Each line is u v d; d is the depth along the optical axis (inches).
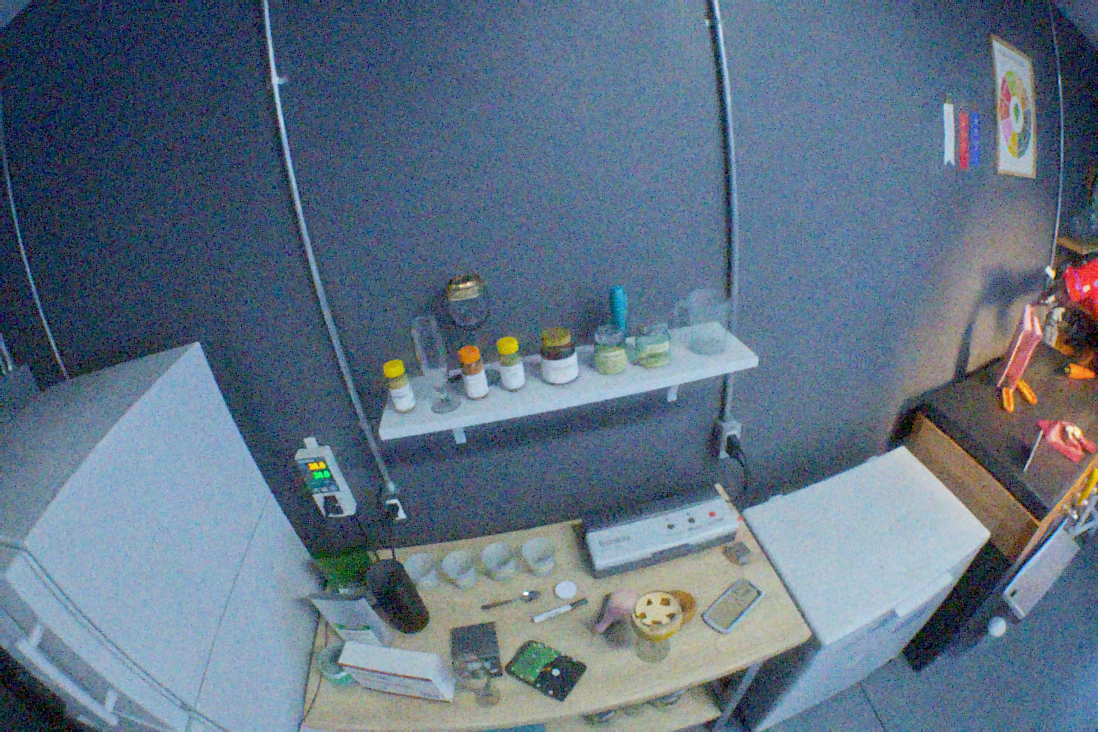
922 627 44.65
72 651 11.52
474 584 43.75
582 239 37.59
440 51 29.59
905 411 54.04
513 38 29.86
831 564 38.97
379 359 39.64
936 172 38.37
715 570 40.63
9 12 13.29
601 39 30.58
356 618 34.95
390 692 31.94
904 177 38.30
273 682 29.16
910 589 32.38
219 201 31.39
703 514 44.00
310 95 29.35
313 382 39.66
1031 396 39.09
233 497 33.93
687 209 37.54
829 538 42.05
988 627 42.50
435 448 44.40
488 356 40.95
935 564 33.47
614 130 33.99
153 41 23.55
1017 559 28.81
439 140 32.65
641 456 48.38
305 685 33.80
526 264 37.88
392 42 28.67
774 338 44.46
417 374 40.76
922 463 48.62
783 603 35.03
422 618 38.56
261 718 24.99
